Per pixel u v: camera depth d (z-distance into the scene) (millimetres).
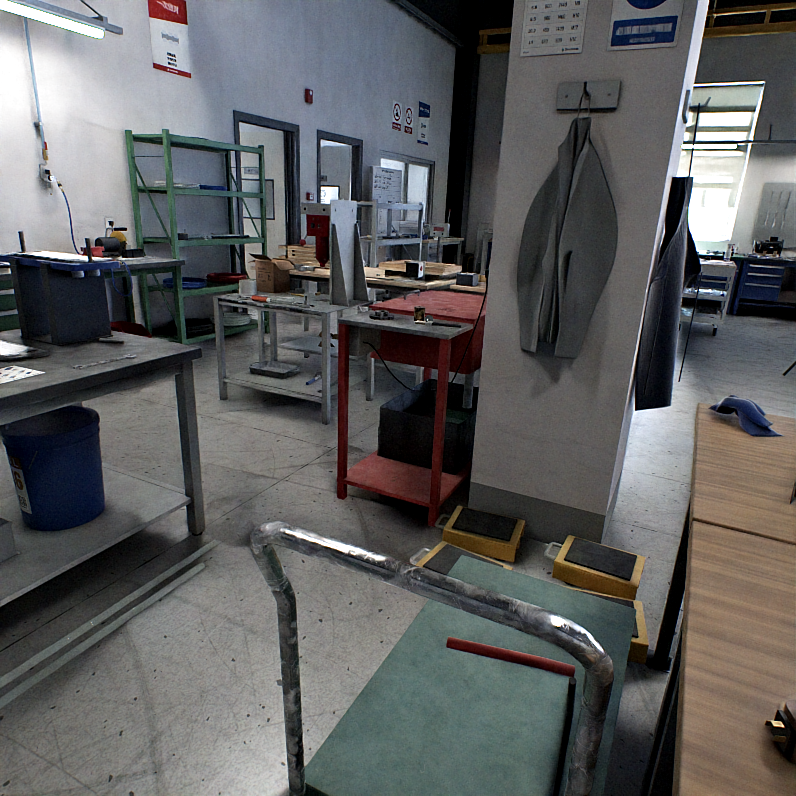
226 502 2682
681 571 1709
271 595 2066
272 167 6815
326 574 2197
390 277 4155
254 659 1775
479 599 581
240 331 5701
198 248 5670
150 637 1844
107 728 1524
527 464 2410
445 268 4089
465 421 2786
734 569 861
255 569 2207
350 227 3743
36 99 4049
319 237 3656
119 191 4804
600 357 2158
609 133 1944
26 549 1959
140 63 4761
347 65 7276
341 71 7189
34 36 4014
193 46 5189
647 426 3911
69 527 2087
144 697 1623
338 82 7176
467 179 10590
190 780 1399
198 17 5179
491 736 1142
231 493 2765
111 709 1580
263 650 1812
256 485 2854
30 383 1692
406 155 9122
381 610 2016
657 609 2088
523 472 2429
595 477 2293
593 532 2361
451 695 1234
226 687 1669
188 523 2395
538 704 1222
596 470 2284
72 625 1879
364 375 4771
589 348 2167
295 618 839
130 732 1516
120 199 4826
